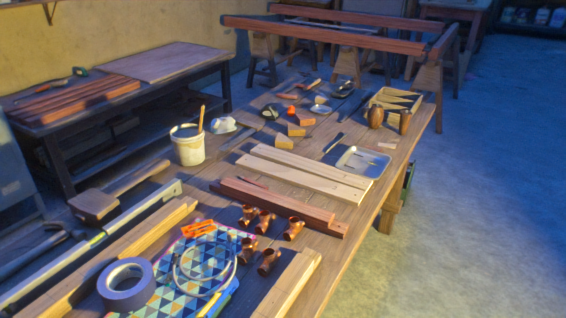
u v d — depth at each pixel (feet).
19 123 6.498
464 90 13.055
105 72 8.846
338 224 3.326
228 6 12.856
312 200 3.735
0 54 7.332
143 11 9.921
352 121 5.297
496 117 11.170
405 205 7.532
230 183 3.727
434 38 15.891
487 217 7.239
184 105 10.504
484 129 10.480
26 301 2.635
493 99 12.376
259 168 4.139
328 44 18.170
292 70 14.735
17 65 7.651
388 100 5.770
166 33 10.815
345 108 5.683
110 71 8.738
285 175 4.026
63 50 8.378
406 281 5.894
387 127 5.145
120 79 8.118
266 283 2.851
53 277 2.772
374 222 7.082
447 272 6.058
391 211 6.485
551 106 11.923
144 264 2.780
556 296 5.679
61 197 7.643
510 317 5.360
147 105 10.478
